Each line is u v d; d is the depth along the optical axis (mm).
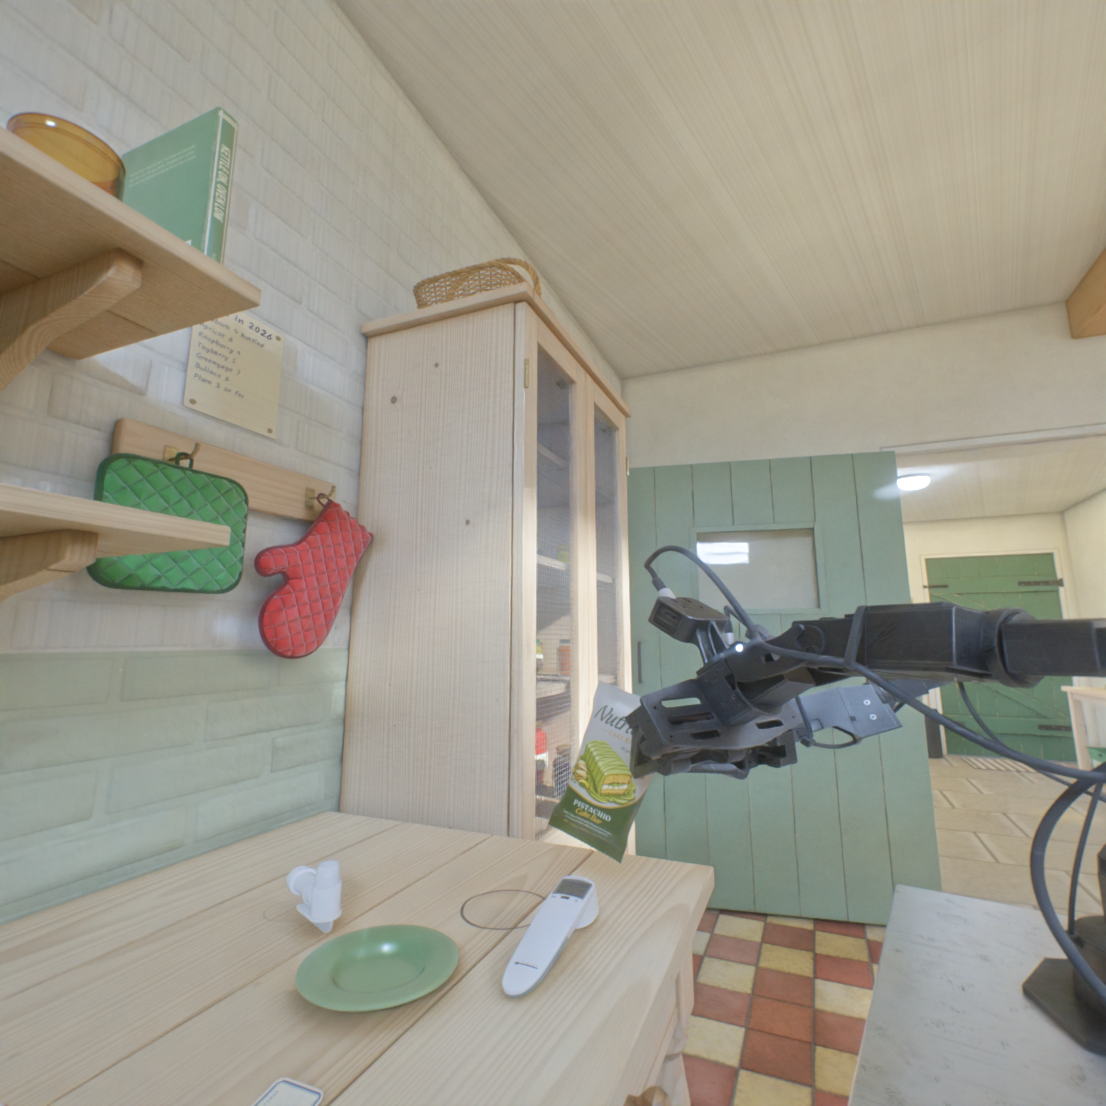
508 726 907
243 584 868
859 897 2041
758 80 1313
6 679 608
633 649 2360
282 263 980
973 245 1864
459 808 916
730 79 1311
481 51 1248
